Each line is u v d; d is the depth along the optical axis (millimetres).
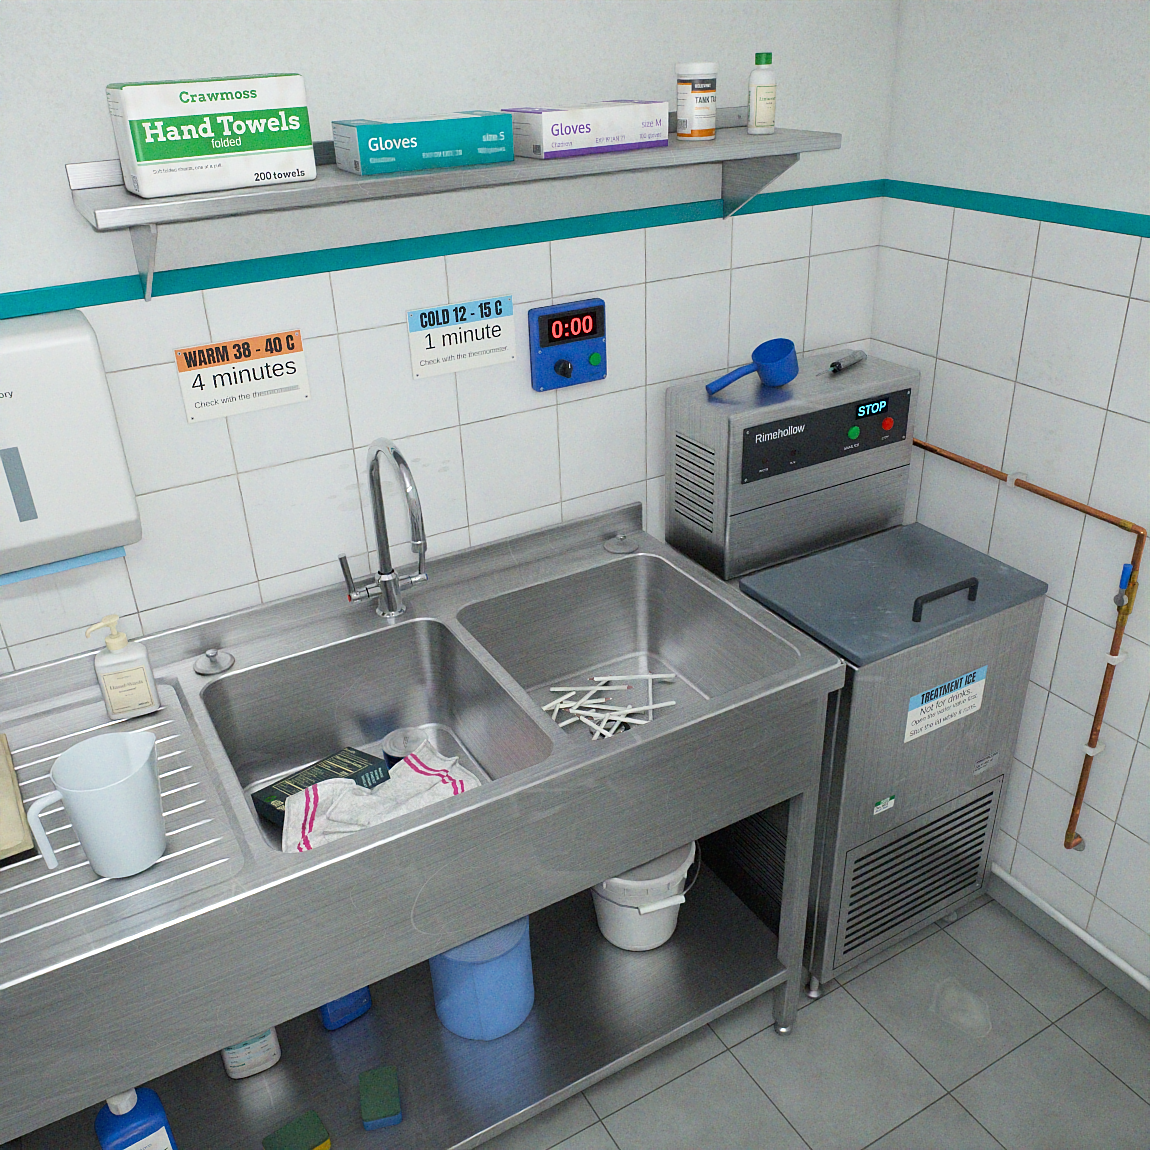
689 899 2187
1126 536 1876
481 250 1776
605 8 1726
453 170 1468
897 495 2191
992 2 1841
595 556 2067
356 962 1423
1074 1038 2078
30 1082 1236
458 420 1878
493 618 1955
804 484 2039
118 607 1699
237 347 1630
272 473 1742
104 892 1299
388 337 1752
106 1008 1249
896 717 1863
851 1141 1904
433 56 1619
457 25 1618
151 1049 1307
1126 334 1776
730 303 2079
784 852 2090
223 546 1749
